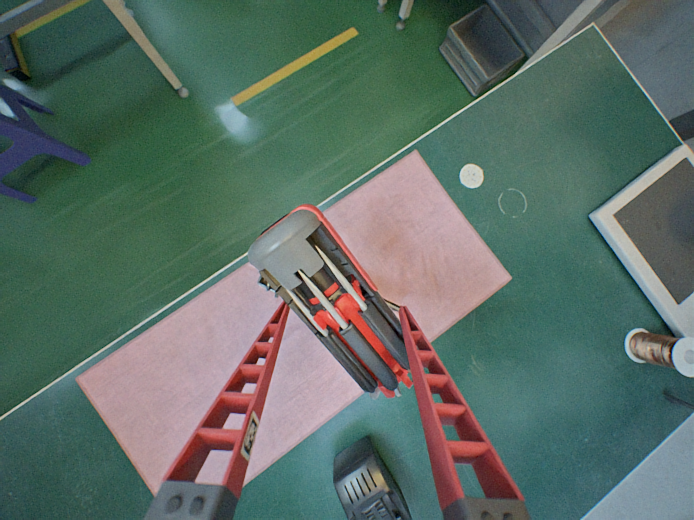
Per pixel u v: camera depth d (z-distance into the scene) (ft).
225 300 1.289
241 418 1.251
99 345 3.494
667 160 1.456
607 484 1.355
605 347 1.415
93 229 3.608
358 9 4.165
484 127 1.468
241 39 3.984
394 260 1.366
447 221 1.404
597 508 1.378
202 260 3.679
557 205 1.462
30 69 3.721
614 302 1.440
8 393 3.368
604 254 1.459
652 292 1.392
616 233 1.395
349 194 1.378
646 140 1.537
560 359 1.391
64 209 3.601
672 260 1.397
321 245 0.492
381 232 1.373
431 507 1.283
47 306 3.486
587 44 1.562
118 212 3.650
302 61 4.024
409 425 1.307
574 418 1.371
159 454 1.212
